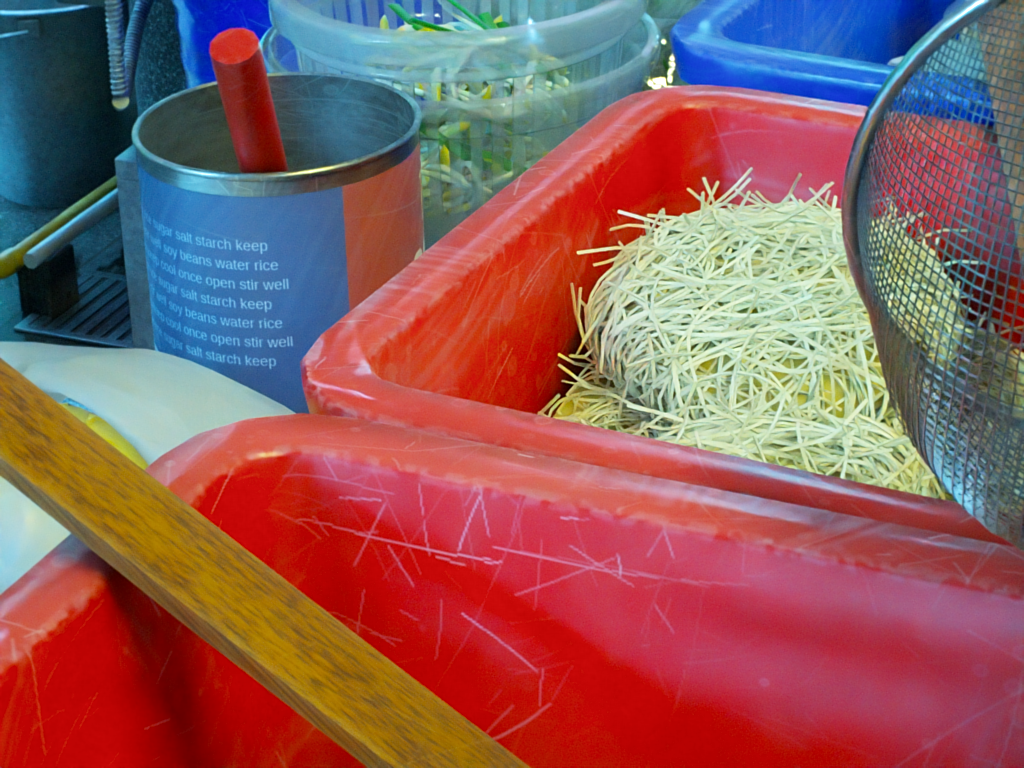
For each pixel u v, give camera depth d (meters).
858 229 0.523
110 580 0.521
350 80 0.845
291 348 0.790
